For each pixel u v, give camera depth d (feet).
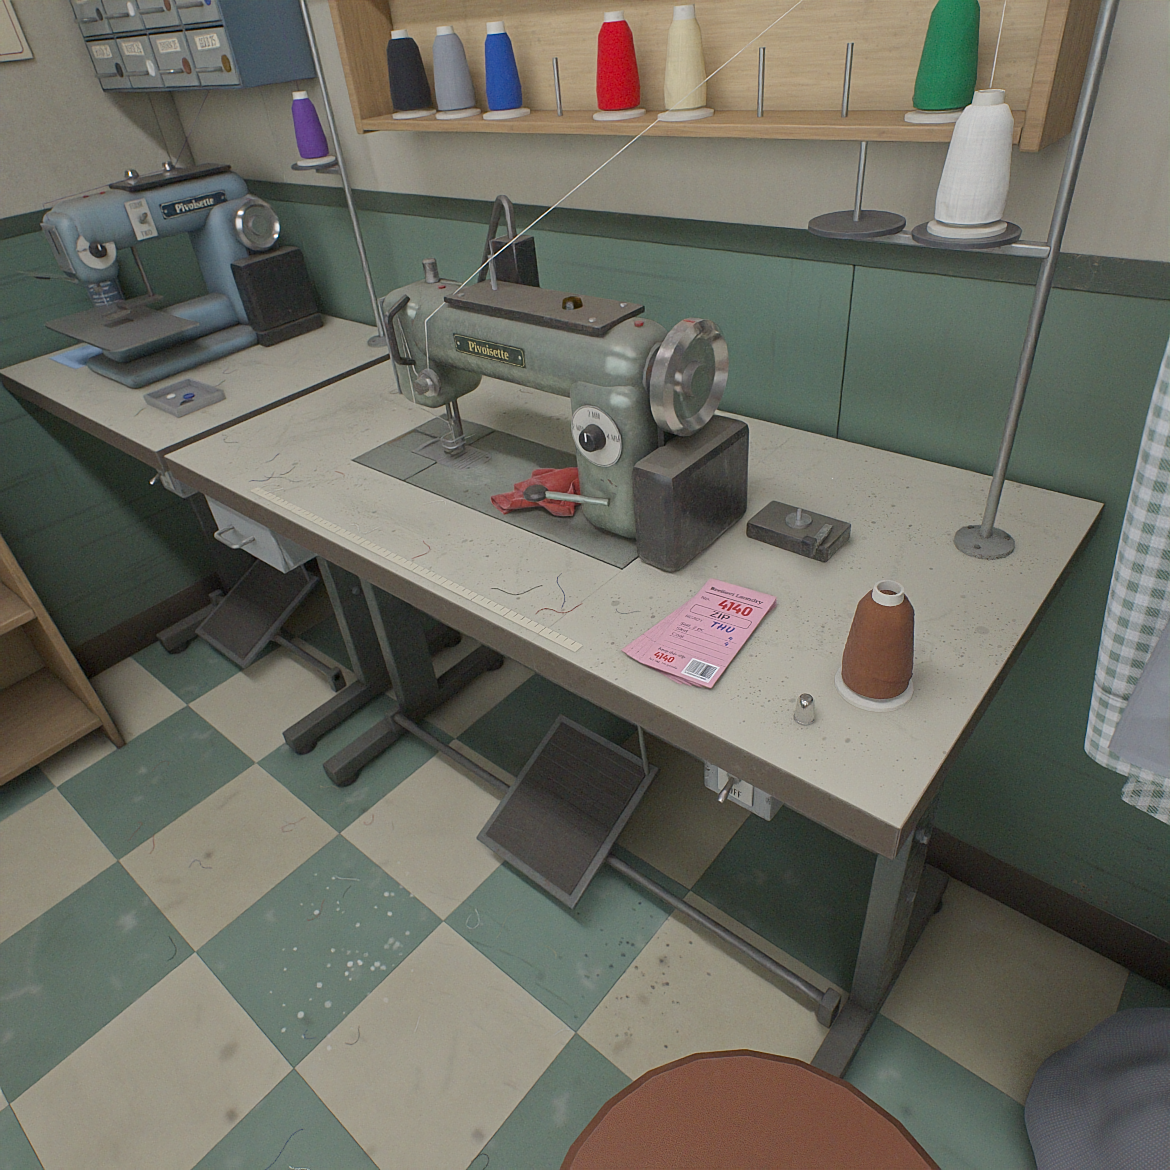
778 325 3.598
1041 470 3.171
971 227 2.369
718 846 4.899
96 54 5.228
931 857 4.626
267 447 4.111
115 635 6.764
